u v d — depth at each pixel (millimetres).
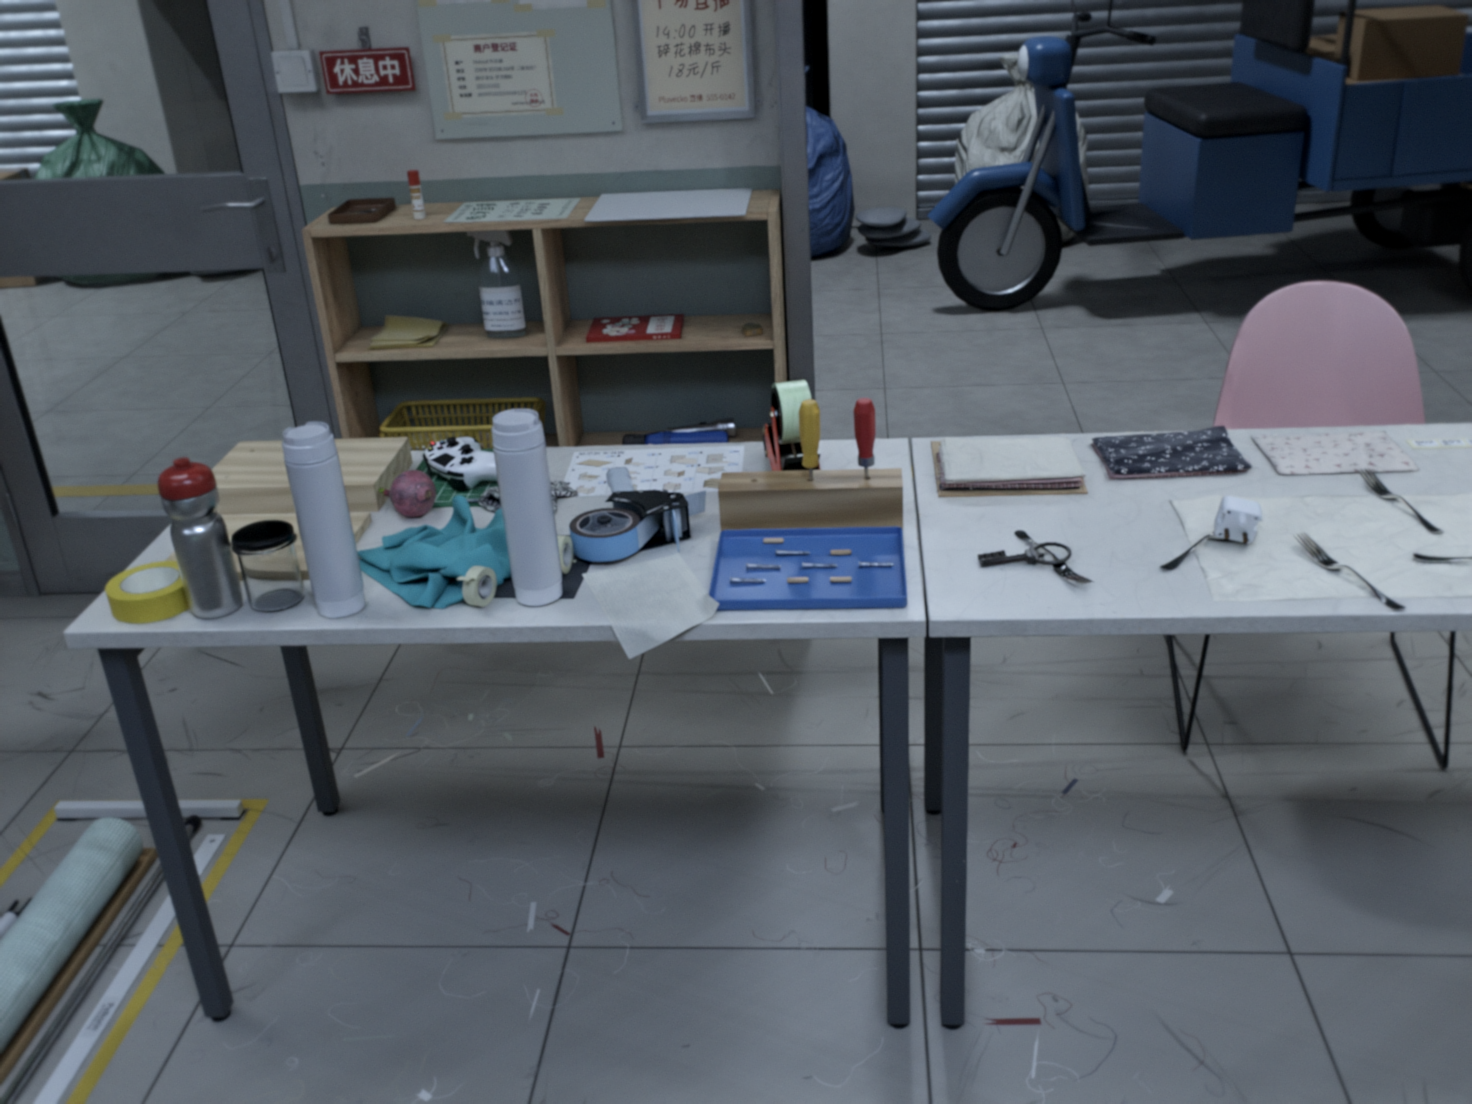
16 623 3661
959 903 2123
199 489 1911
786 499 2117
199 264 3351
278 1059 2267
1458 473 2188
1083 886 2522
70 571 3754
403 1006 2354
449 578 2045
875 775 2853
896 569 2002
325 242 3157
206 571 1956
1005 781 2811
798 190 3084
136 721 2085
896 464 2345
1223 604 1868
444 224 3041
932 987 2323
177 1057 2284
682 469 2377
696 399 3408
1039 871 2564
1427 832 2604
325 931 2532
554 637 1931
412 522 2249
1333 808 2680
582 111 3119
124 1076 2255
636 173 3179
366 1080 2217
